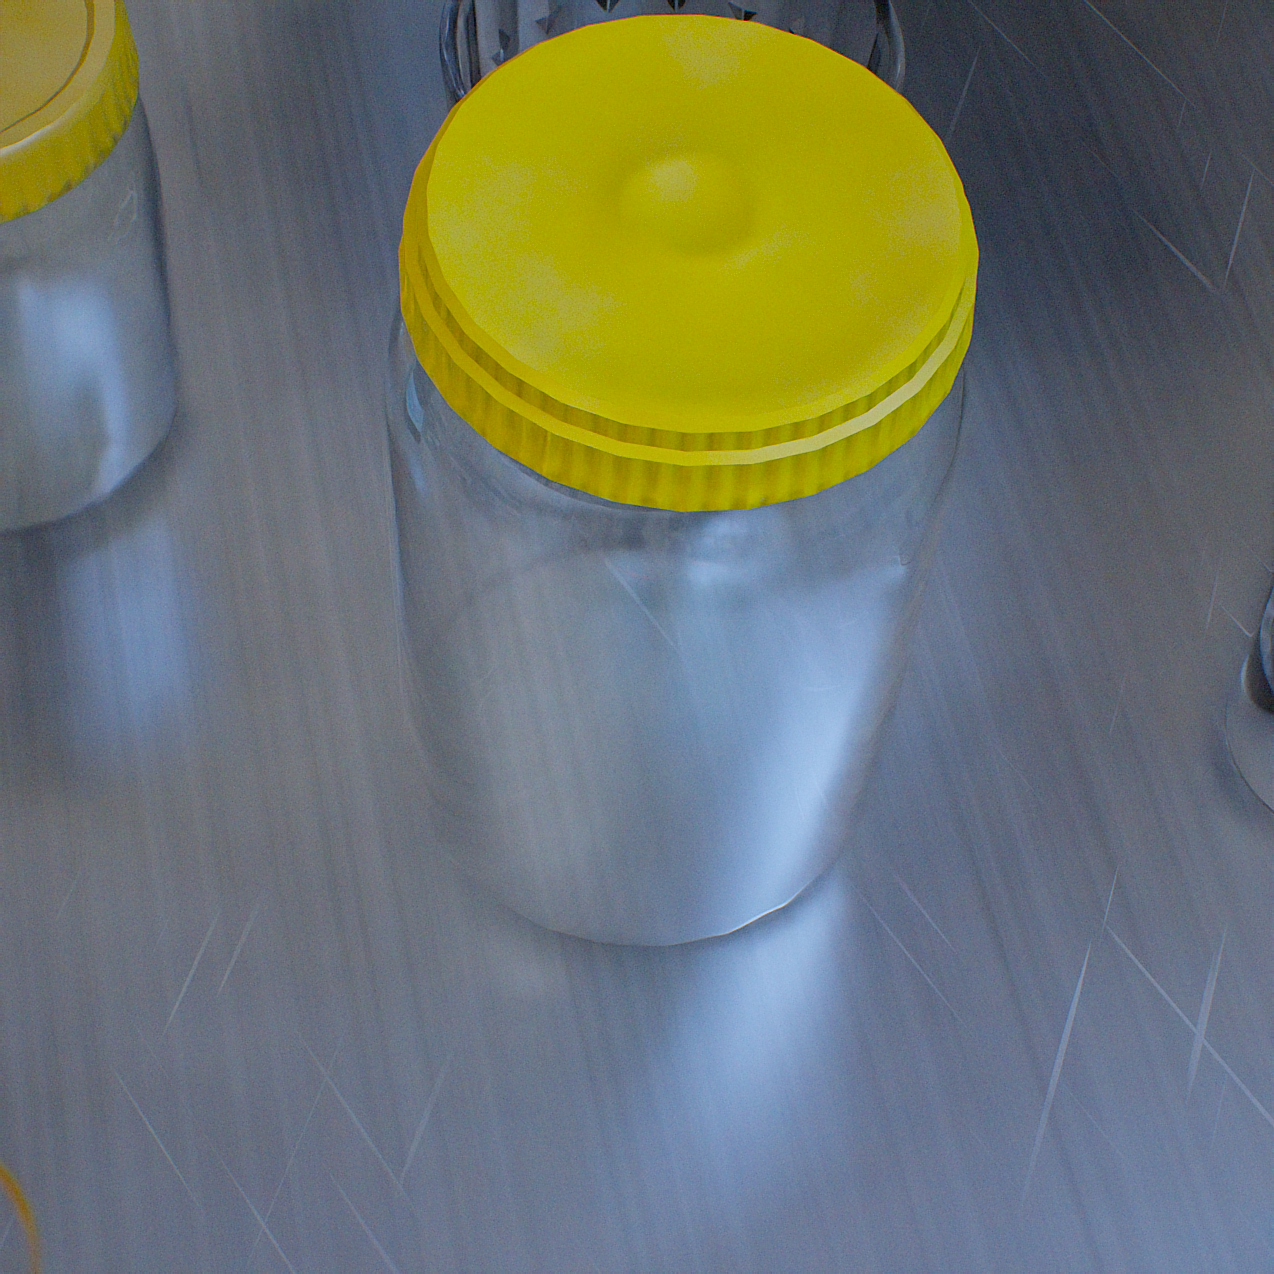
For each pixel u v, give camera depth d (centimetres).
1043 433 57.3
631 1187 47.8
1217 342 58.9
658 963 50.1
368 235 59.2
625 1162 48.0
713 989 49.9
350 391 56.9
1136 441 57.3
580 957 50.1
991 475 56.6
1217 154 61.9
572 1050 49.1
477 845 51.3
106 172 59.7
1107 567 55.5
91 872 50.5
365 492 55.5
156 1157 47.6
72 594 53.8
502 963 50.0
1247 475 57.0
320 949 49.9
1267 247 60.5
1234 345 58.9
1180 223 60.7
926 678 53.8
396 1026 49.2
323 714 52.6
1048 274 59.7
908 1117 48.8
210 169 59.9
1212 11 64.4
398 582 54.4
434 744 52.4
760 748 52.8
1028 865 51.7
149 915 50.1
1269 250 60.4
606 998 49.7
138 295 57.9
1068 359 58.4
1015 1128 48.8
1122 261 60.0
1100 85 62.9
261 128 60.7
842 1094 49.0
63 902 50.1
